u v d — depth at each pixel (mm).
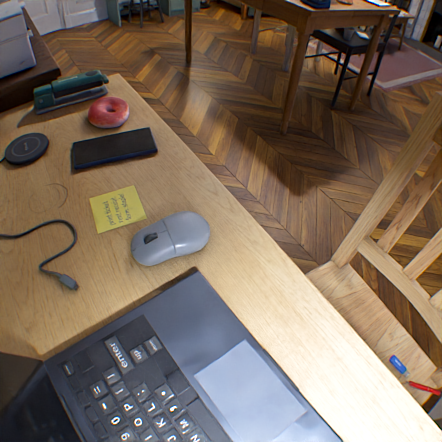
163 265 425
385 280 1293
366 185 1653
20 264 407
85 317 370
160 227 418
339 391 335
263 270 430
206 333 358
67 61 2412
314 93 2239
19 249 422
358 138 1923
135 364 329
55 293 386
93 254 427
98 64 2369
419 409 319
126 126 613
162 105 2001
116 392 307
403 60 2936
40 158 543
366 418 315
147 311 369
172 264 427
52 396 282
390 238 646
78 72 2277
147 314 367
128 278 409
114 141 566
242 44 2744
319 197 1570
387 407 322
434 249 561
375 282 1284
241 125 1906
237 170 1651
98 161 532
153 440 280
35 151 541
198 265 429
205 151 1731
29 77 636
